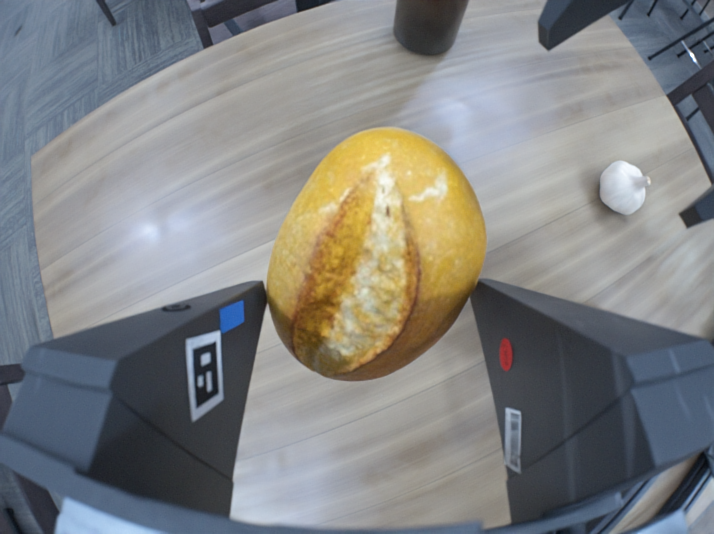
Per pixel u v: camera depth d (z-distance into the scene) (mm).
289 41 362
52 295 315
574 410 59
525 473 77
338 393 307
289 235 115
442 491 292
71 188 335
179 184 335
